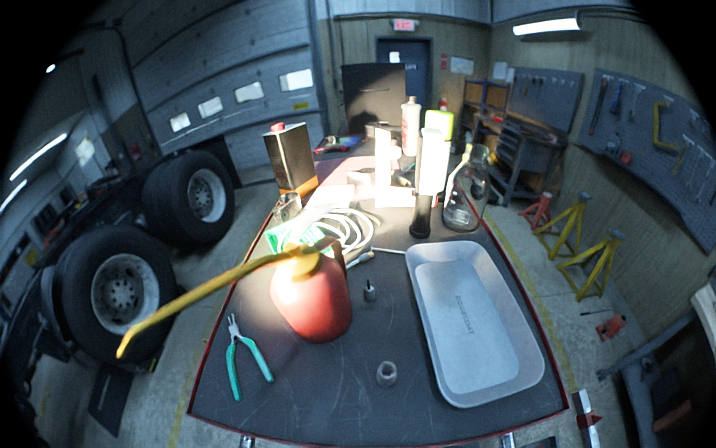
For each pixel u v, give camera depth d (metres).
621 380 0.720
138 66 1.623
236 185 2.448
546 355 0.218
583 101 1.042
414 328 0.275
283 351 0.262
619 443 0.449
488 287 0.288
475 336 0.244
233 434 0.853
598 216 1.271
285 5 1.666
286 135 0.412
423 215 0.359
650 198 0.661
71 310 0.478
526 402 0.184
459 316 0.266
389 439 0.183
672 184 0.412
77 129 1.810
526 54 1.484
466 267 0.324
